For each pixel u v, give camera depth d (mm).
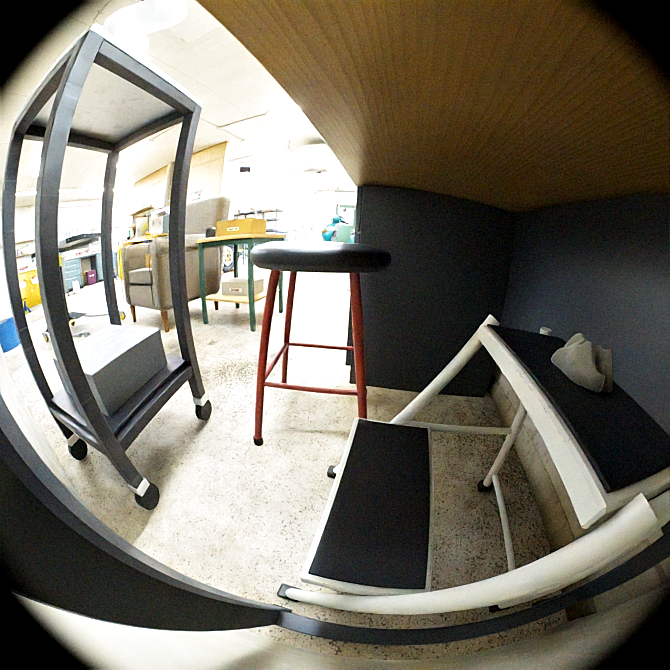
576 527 180
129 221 4739
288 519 378
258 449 561
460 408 766
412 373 844
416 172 461
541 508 314
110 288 473
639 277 138
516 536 277
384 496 251
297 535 343
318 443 610
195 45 547
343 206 7914
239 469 485
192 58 697
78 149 1010
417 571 145
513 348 216
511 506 360
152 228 3173
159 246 993
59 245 627
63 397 260
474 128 199
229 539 300
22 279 1392
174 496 352
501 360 222
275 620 116
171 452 471
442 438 631
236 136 2713
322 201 7818
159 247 995
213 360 980
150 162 2677
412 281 732
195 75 954
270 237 1314
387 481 275
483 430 374
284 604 191
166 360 501
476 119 175
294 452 570
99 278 3810
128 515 247
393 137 292
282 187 6872
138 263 1251
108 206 378
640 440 55
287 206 8094
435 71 109
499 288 673
